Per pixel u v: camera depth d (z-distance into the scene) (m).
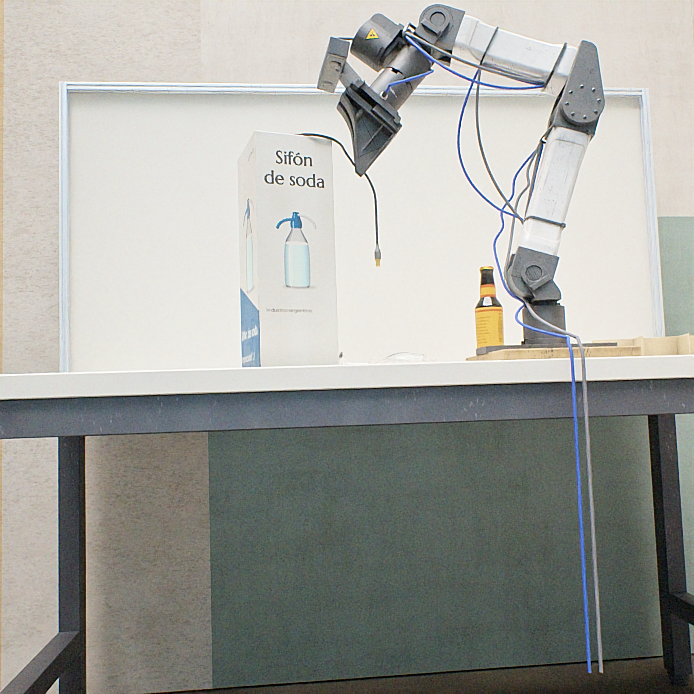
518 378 0.883
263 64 1.874
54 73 1.818
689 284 1.944
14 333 1.759
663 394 0.910
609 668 1.798
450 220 1.773
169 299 1.690
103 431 0.839
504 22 1.950
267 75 1.873
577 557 1.854
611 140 1.831
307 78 1.883
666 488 1.712
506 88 0.969
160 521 1.758
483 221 1.781
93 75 1.828
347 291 1.734
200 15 1.868
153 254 1.695
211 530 1.768
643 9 1.994
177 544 1.758
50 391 0.827
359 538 1.802
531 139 1.810
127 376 0.837
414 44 0.992
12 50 1.812
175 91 1.723
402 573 1.806
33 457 1.740
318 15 1.899
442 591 1.813
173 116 1.725
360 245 1.746
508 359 0.896
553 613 1.836
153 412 0.846
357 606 1.789
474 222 1.779
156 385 0.839
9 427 0.829
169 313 1.688
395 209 1.761
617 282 1.803
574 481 1.869
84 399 0.840
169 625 1.741
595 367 0.894
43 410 0.834
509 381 0.881
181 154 1.720
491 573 1.829
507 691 1.680
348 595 1.789
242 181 1.009
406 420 0.875
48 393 0.827
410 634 1.796
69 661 1.479
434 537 1.821
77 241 1.680
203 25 1.866
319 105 1.763
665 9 2.001
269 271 0.922
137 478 1.760
